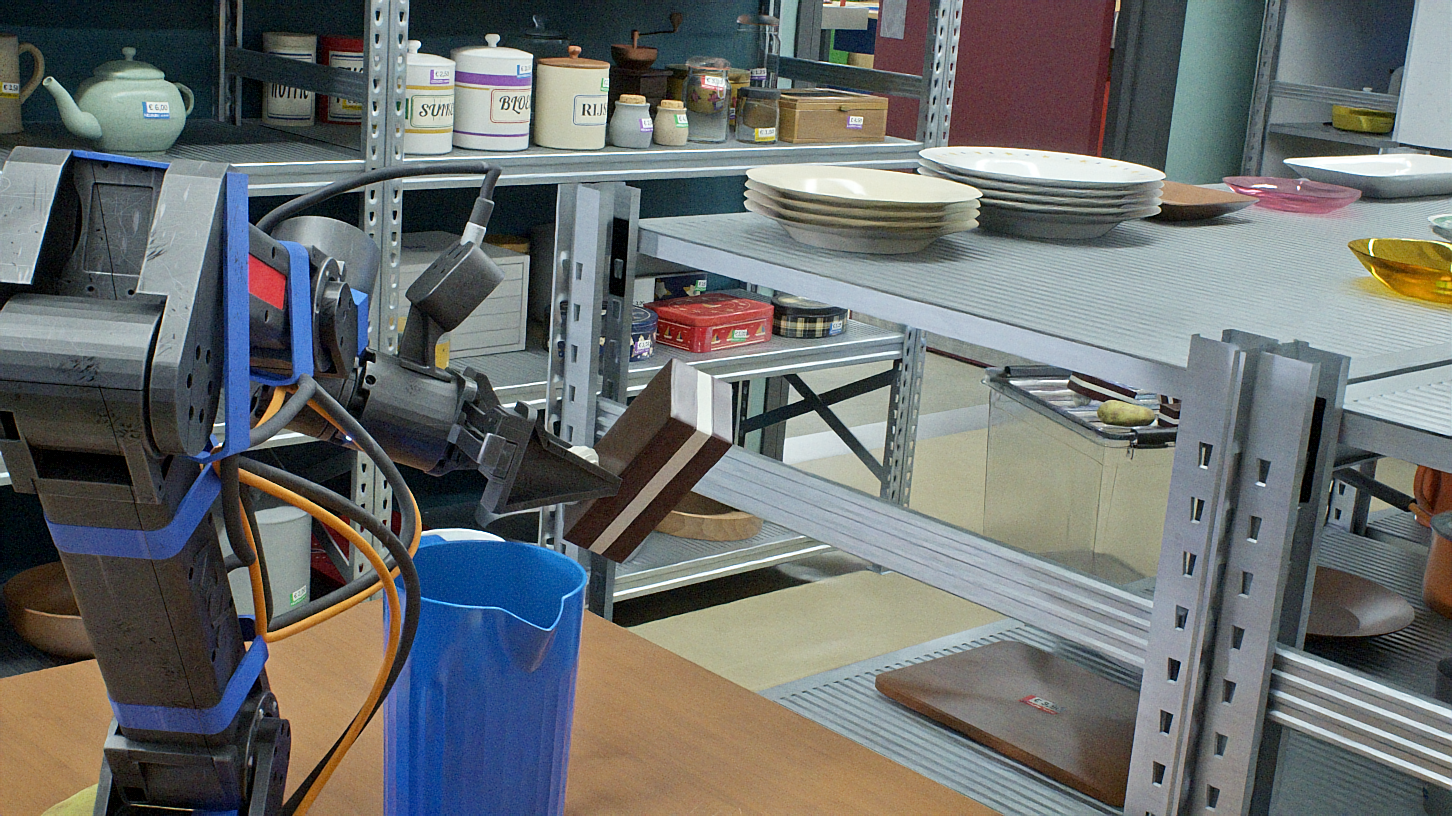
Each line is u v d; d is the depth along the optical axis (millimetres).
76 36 2976
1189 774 1104
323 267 964
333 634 1355
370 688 1268
